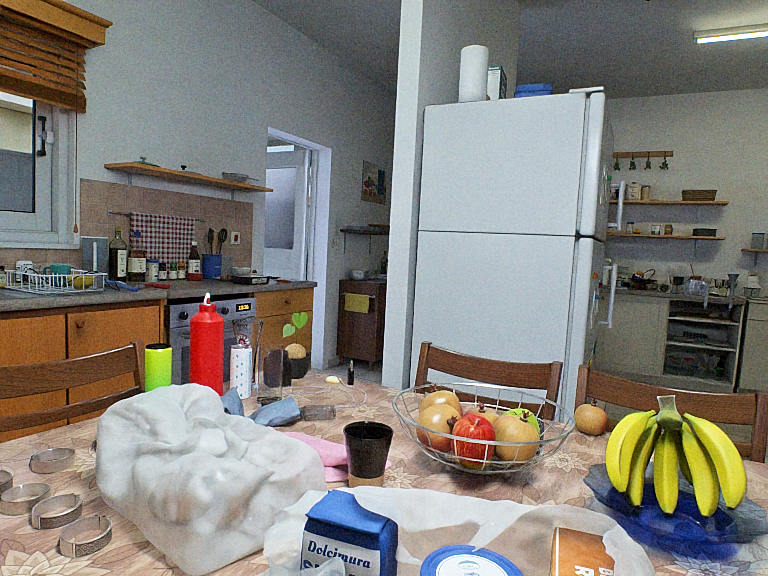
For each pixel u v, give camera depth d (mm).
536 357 1790
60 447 901
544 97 1728
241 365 1231
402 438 1042
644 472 785
